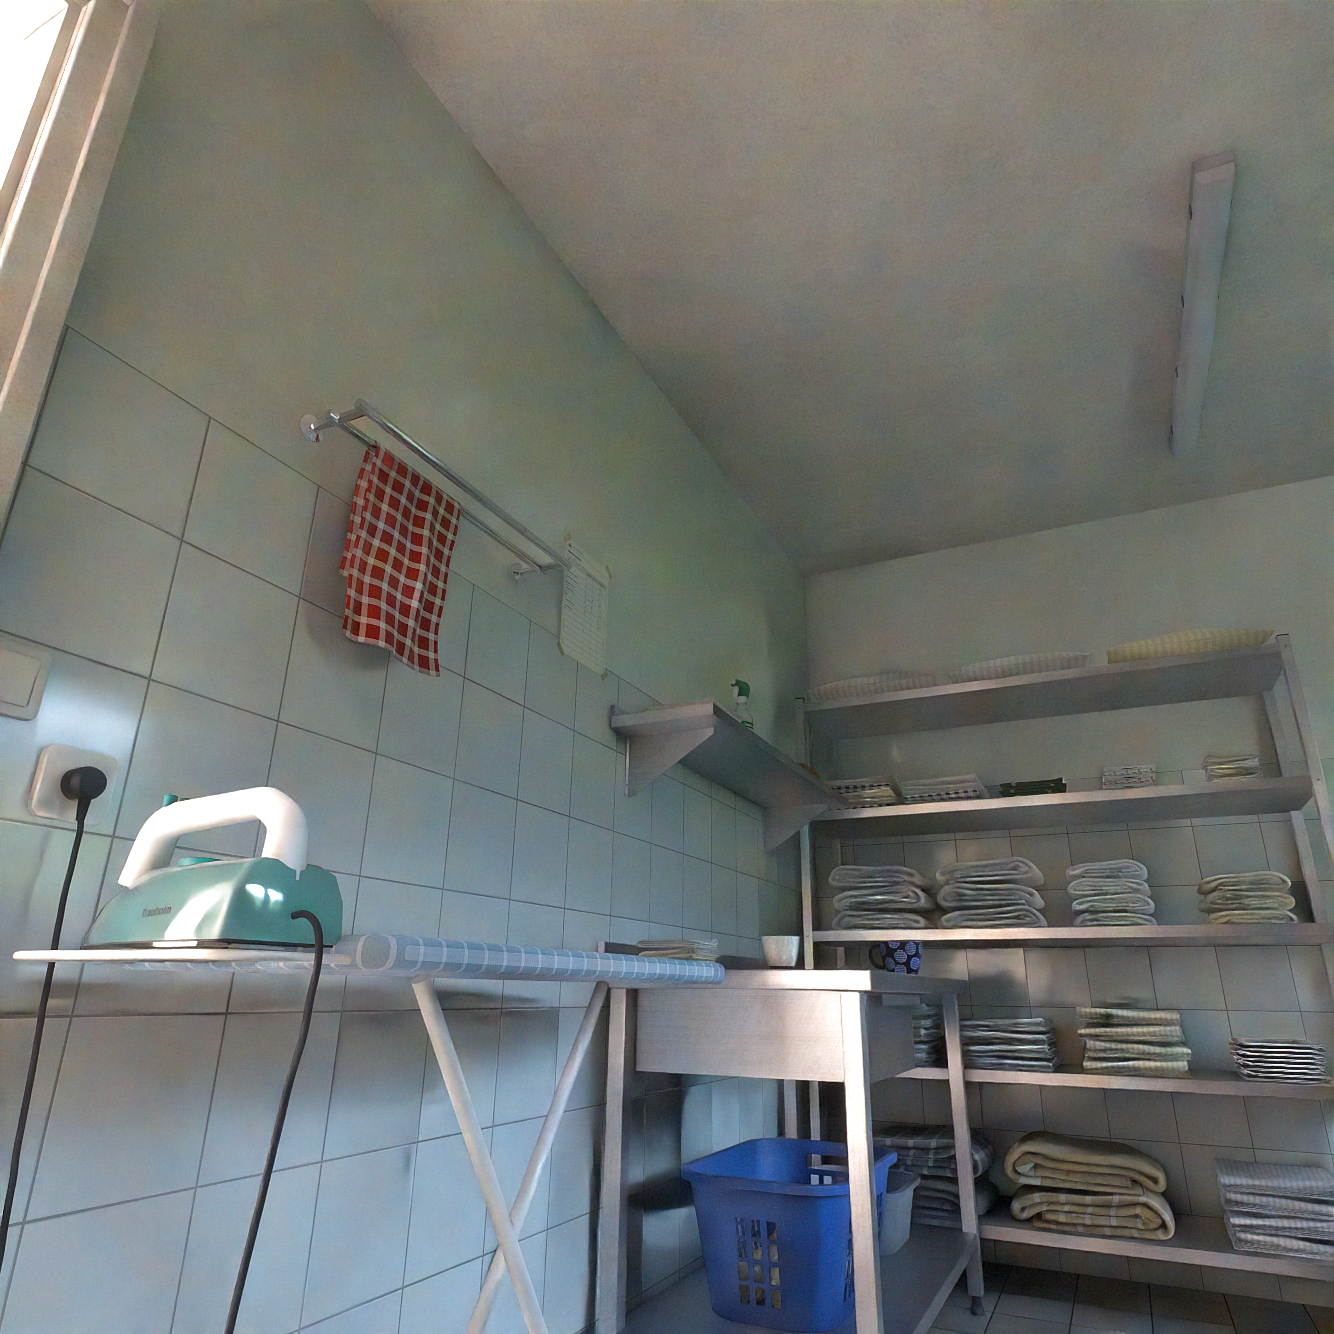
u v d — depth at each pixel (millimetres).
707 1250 1847
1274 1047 2576
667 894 2340
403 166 1752
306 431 1398
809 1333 1734
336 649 1404
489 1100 1585
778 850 3195
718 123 1943
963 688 3099
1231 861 2968
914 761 3554
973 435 3012
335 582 1422
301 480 1387
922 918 3121
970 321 2503
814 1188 1756
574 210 2164
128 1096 1019
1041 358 2645
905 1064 1988
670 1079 2213
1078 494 3358
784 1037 1803
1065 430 2979
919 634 3715
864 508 3475
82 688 1037
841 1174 2232
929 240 2236
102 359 1116
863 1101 1658
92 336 1116
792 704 3630
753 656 3268
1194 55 1789
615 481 2420
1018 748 3393
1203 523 3357
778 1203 1788
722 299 2436
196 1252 1066
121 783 1063
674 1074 2235
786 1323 1742
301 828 764
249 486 1295
